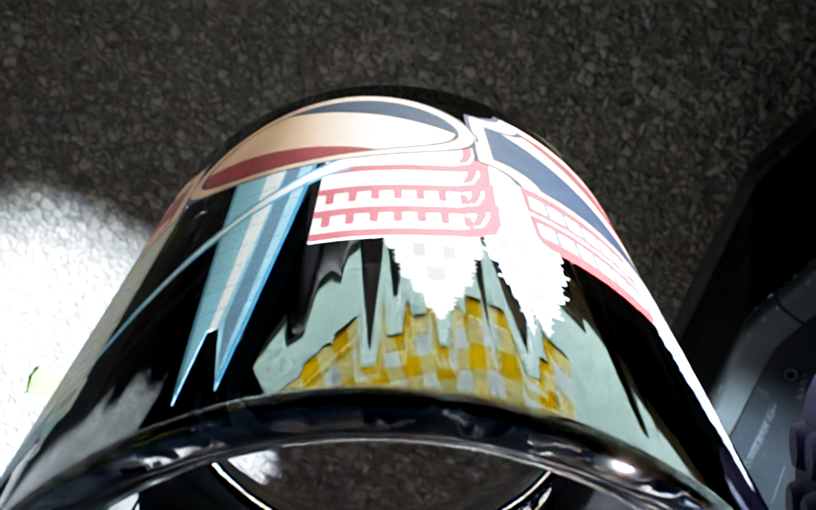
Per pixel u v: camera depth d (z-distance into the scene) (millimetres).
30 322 1332
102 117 1263
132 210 1287
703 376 1054
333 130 138
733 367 990
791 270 994
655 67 1199
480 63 1213
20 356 1344
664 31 1189
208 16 1225
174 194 1278
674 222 1238
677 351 122
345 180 126
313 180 127
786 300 971
